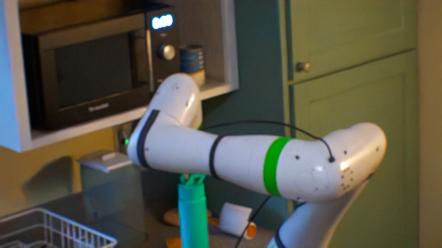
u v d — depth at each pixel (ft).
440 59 11.483
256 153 7.601
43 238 11.112
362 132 7.846
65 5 10.547
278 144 7.576
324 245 8.374
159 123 8.196
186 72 10.751
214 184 11.515
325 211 8.155
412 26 11.453
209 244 10.733
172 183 12.058
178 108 8.284
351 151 7.540
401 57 11.416
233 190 11.306
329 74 10.742
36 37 9.270
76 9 10.301
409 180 11.869
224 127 11.181
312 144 7.496
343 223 11.254
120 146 11.668
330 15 10.588
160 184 12.061
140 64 10.029
